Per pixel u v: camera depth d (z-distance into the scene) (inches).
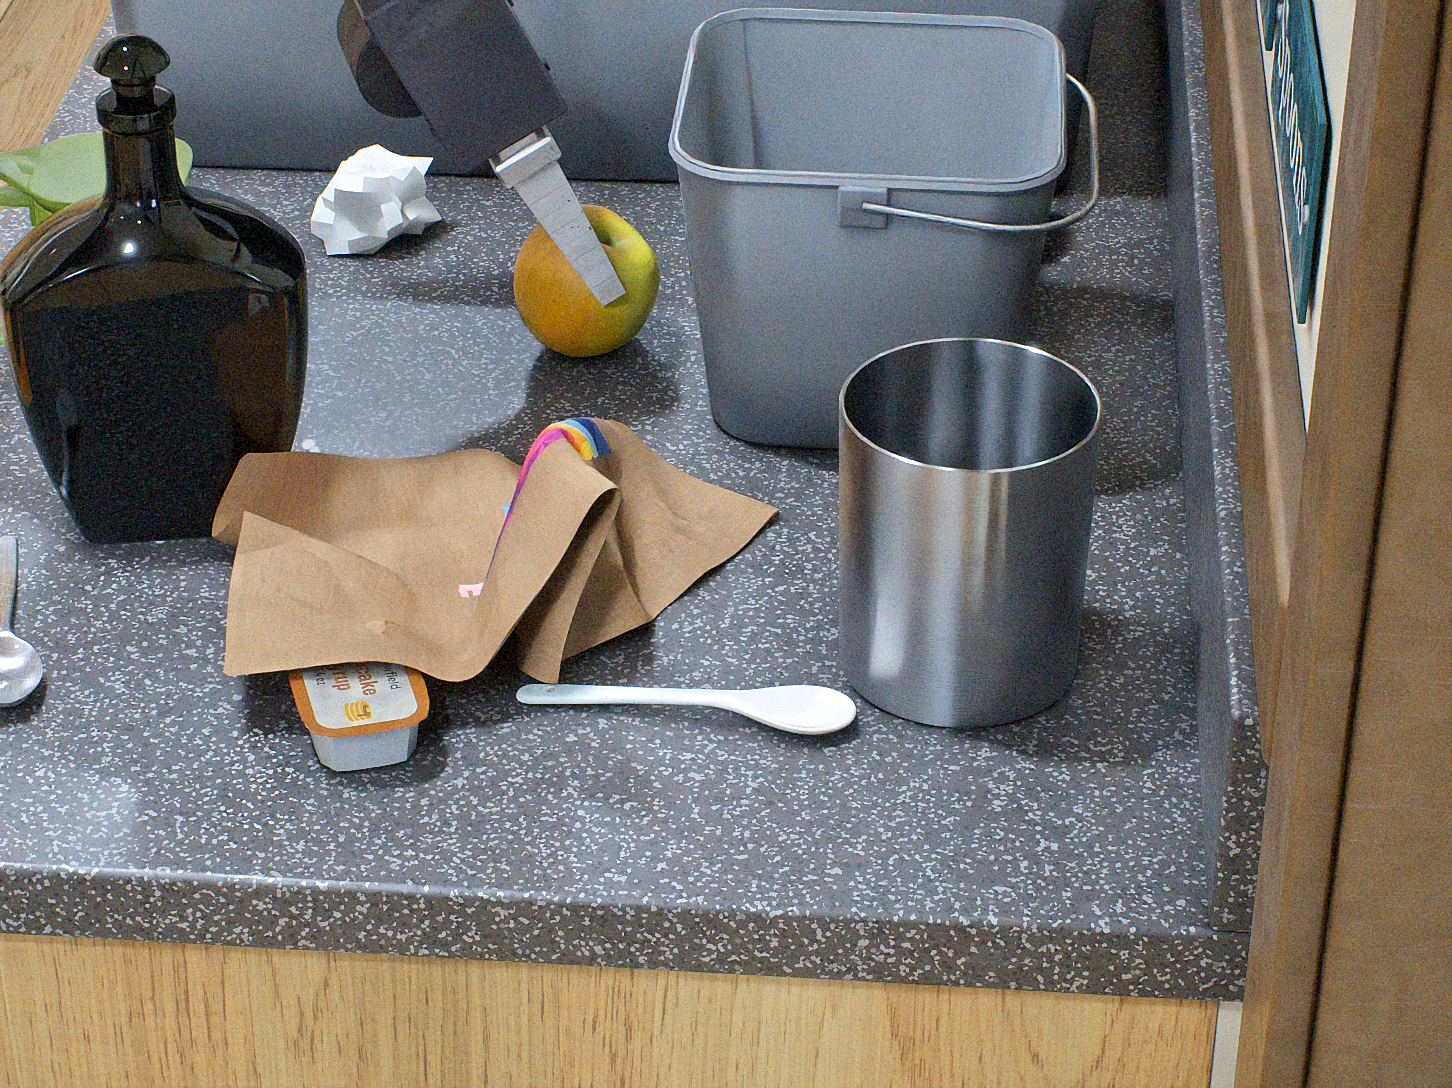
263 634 55.79
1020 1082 53.80
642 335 66.23
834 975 52.41
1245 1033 47.28
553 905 52.10
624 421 63.57
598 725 55.67
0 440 62.86
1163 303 67.42
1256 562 49.07
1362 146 38.40
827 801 54.04
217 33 69.98
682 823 53.54
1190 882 52.42
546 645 56.13
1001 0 68.47
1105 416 63.83
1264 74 59.17
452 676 55.41
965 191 58.86
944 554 53.75
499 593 55.84
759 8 64.60
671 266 68.53
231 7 69.60
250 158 71.69
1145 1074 53.51
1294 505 47.35
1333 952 43.32
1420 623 40.57
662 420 63.60
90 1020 54.59
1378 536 40.10
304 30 69.81
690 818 53.65
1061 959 51.90
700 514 60.82
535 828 53.41
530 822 53.54
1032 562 54.06
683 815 53.71
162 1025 54.53
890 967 52.24
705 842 53.15
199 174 71.70
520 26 60.38
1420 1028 43.87
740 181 59.08
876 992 53.04
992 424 56.98
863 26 64.59
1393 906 42.85
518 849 52.98
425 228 69.79
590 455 57.72
